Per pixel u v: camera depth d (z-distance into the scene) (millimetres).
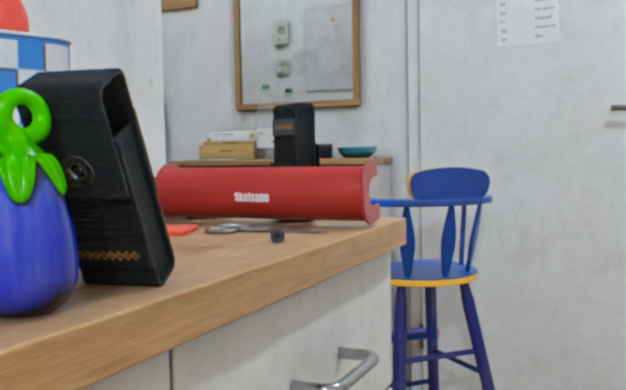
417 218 2719
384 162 2645
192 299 382
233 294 422
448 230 2051
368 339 696
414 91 2697
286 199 679
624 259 2431
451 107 2632
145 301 350
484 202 2097
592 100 2443
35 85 339
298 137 718
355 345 663
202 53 3064
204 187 713
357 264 617
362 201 647
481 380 2161
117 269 384
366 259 638
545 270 2534
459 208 2641
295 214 686
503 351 2607
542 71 2501
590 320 2485
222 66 3030
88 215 370
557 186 2503
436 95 2651
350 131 2822
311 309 570
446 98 2637
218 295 407
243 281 433
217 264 461
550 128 2501
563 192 2496
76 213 371
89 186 354
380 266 729
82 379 305
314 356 576
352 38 2775
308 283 522
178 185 726
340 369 628
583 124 2458
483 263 2618
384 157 2715
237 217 721
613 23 2404
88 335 309
